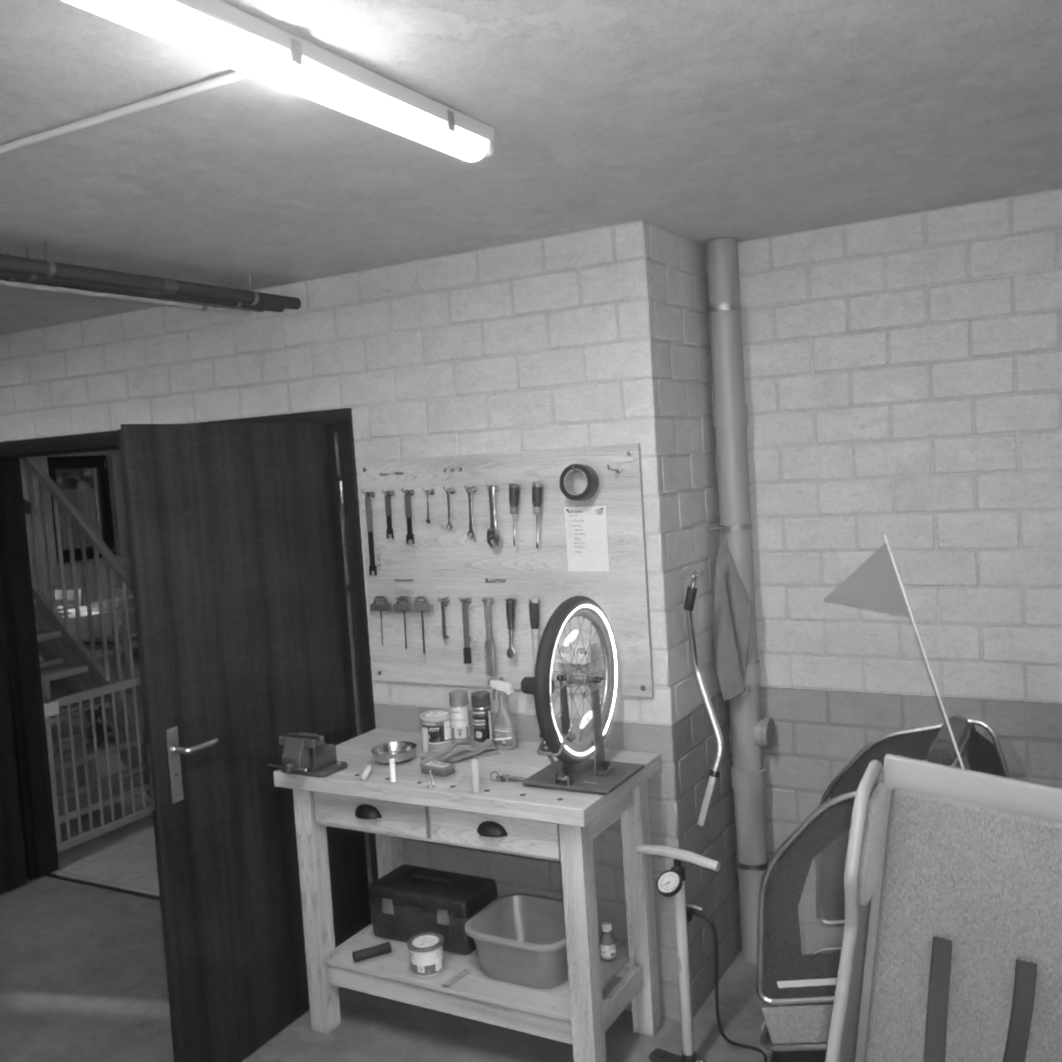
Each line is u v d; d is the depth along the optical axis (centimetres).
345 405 379.7
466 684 362.6
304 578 361.6
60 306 406.9
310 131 214.9
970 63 200.7
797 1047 297.8
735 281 354.8
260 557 342.4
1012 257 321.7
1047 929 133.9
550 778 306.7
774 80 202.5
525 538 345.7
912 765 143.1
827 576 358.1
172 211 272.4
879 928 143.9
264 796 341.4
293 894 352.8
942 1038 135.5
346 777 326.2
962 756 317.7
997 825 136.6
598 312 327.5
